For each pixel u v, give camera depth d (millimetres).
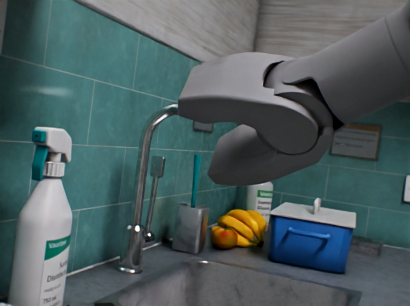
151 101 1215
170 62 1282
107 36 1006
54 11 851
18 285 709
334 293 1134
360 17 1832
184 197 1483
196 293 1218
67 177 945
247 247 1462
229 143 525
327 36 1869
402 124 1775
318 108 436
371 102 419
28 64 810
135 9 1106
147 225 1124
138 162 1059
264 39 1946
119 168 1116
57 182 741
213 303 1222
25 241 706
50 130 706
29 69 814
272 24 1936
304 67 440
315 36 1883
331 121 441
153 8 1180
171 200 1399
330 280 1207
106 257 1114
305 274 1234
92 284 950
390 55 396
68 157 771
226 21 1638
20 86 800
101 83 1008
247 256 1347
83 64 945
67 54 898
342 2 1853
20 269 708
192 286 1210
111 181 1092
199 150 1545
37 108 843
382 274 1340
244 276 1203
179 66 1335
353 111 428
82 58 940
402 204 1773
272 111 432
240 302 1202
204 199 1641
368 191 1810
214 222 1764
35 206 714
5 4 741
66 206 753
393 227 1781
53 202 726
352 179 1828
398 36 393
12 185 812
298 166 460
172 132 1348
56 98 886
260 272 1193
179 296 1148
